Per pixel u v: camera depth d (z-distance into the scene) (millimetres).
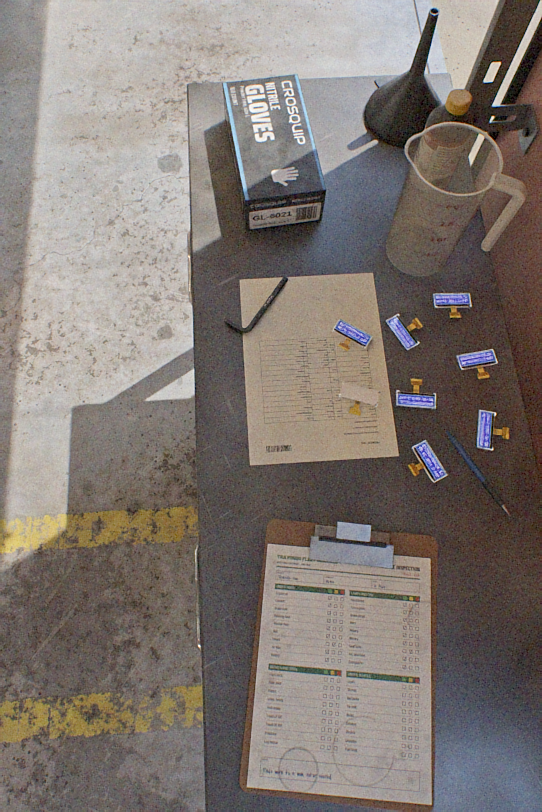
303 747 690
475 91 1008
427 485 800
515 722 706
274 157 889
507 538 778
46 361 1805
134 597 1580
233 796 677
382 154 987
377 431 825
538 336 1069
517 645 734
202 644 732
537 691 717
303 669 718
